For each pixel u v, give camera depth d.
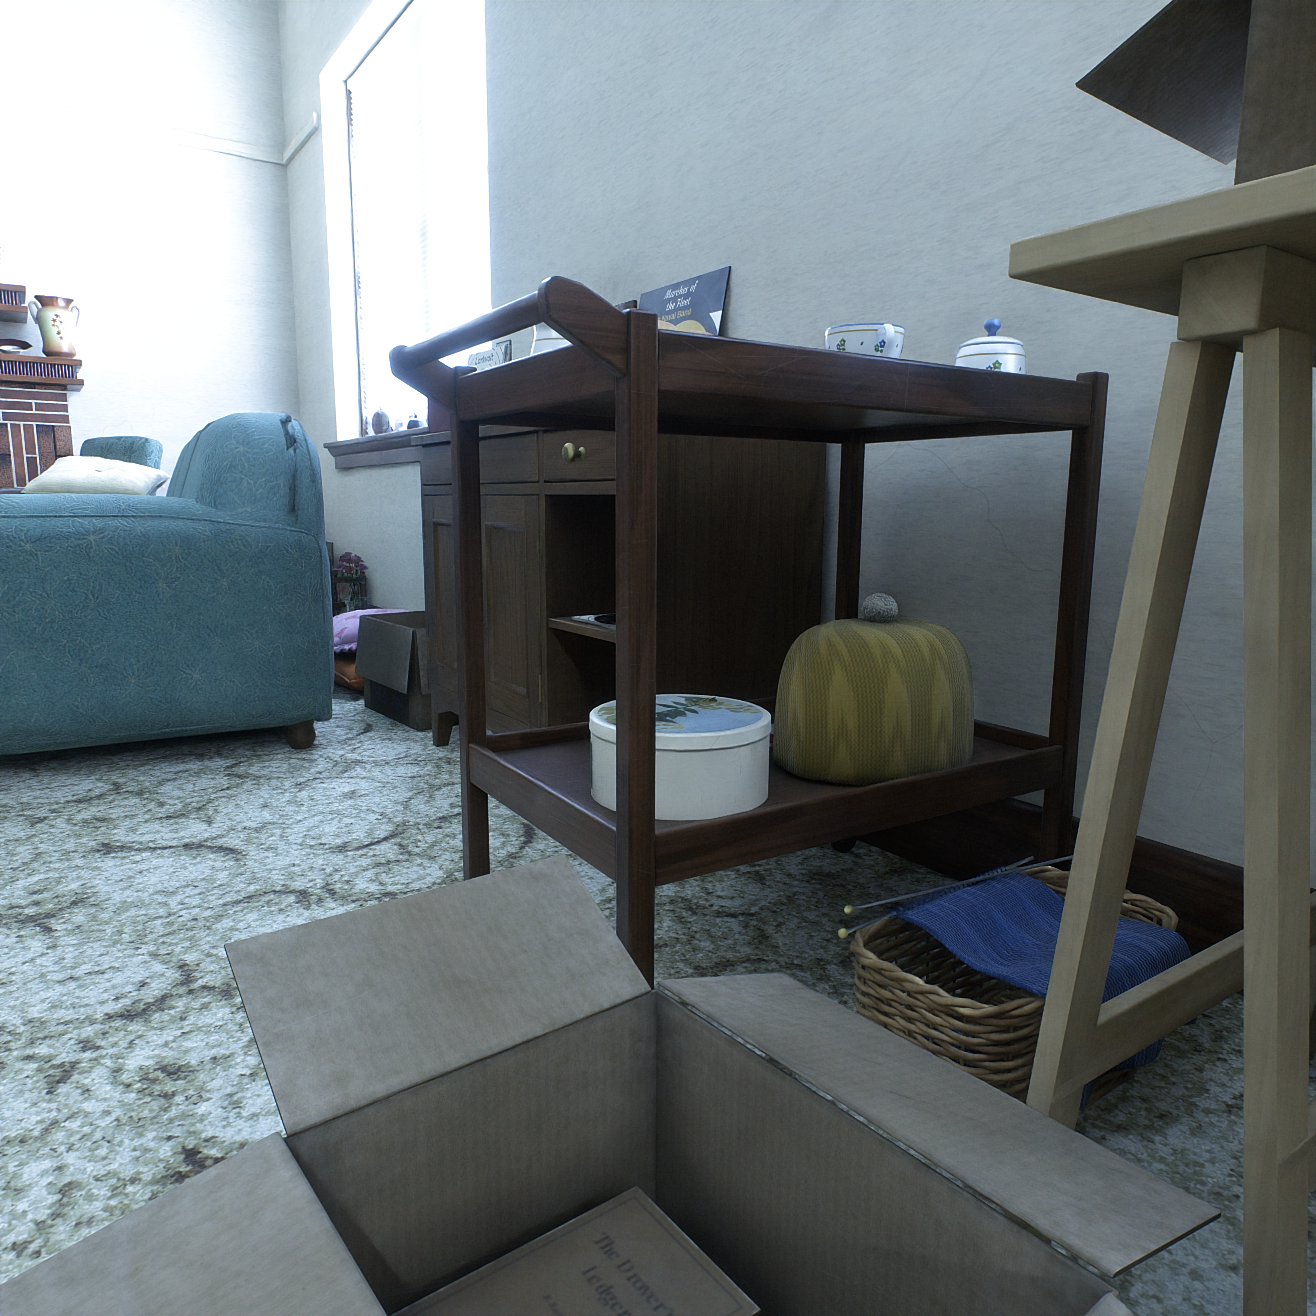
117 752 2.152
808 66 1.596
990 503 1.377
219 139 4.133
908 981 0.846
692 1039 0.648
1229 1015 1.080
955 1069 0.627
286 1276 0.421
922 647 1.073
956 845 1.458
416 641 2.333
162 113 4.018
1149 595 0.574
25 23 3.716
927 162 1.414
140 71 3.953
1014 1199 0.468
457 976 0.631
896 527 1.527
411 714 2.389
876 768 1.056
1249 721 0.533
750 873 1.483
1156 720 0.615
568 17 2.210
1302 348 0.520
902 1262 0.517
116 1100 0.911
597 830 0.888
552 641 1.705
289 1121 0.522
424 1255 0.583
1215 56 0.715
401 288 3.551
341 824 1.690
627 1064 0.668
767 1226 0.604
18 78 3.728
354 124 3.847
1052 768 1.165
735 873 1.482
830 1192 0.556
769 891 1.415
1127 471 1.204
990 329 1.122
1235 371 1.088
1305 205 0.446
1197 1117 0.899
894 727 1.051
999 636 1.384
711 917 1.325
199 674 1.989
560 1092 0.633
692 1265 0.590
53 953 1.203
